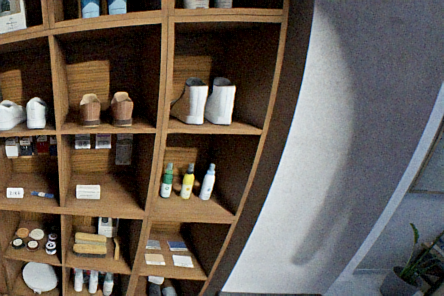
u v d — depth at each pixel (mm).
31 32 678
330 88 405
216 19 480
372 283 1142
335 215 524
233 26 542
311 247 604
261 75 531
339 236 540
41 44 891
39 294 1341
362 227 488
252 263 731
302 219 584
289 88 490
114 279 1336
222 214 725
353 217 495
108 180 1097
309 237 595
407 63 266
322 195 525
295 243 627
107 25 595
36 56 1006
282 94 522
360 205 470
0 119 893
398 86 301
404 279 868
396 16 241
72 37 766
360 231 496
